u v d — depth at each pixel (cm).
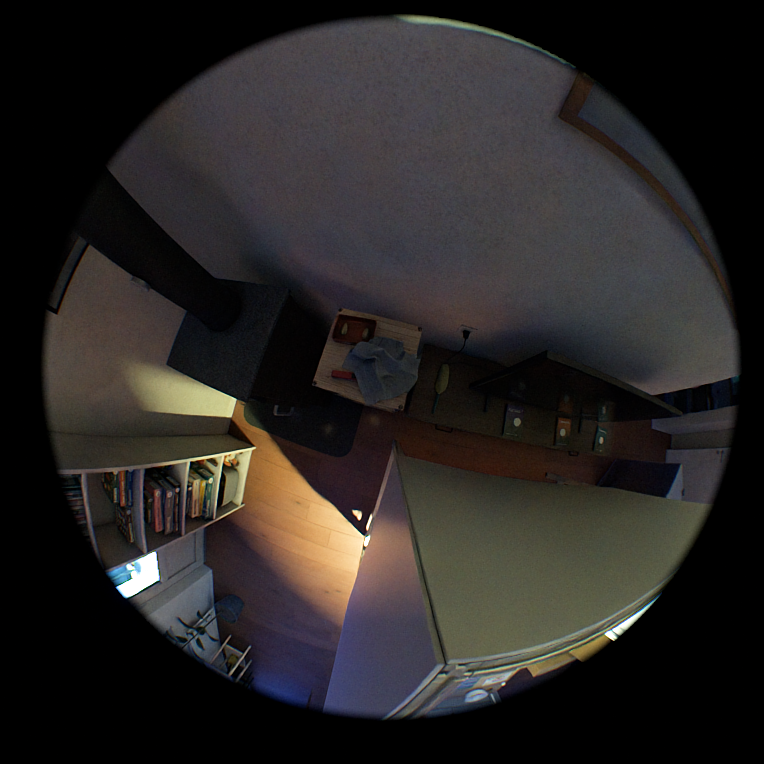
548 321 71.8
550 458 156.9
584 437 113.2
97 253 30.2
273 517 142.6
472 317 88.7
